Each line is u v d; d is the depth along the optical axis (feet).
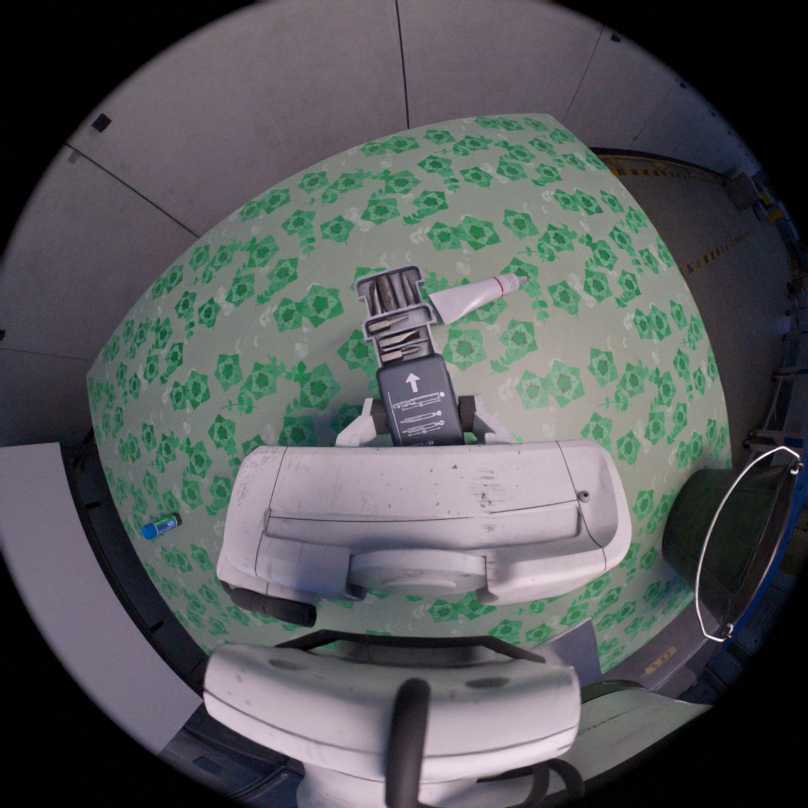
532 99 1.793
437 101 1.794
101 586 1.343
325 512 0.396
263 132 1.479
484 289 1.109
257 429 1.277
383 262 1.247
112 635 0.992
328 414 1.258
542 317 1.207
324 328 1.260
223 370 1.290
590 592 1.181
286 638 1.276
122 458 1.350
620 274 1.178
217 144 1.308
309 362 1.263
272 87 0.997
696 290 3.383
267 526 0.388
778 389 2.485
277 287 1.275
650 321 1.167
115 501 1.364
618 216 1.171
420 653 0.216
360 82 1.306
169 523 1.196
